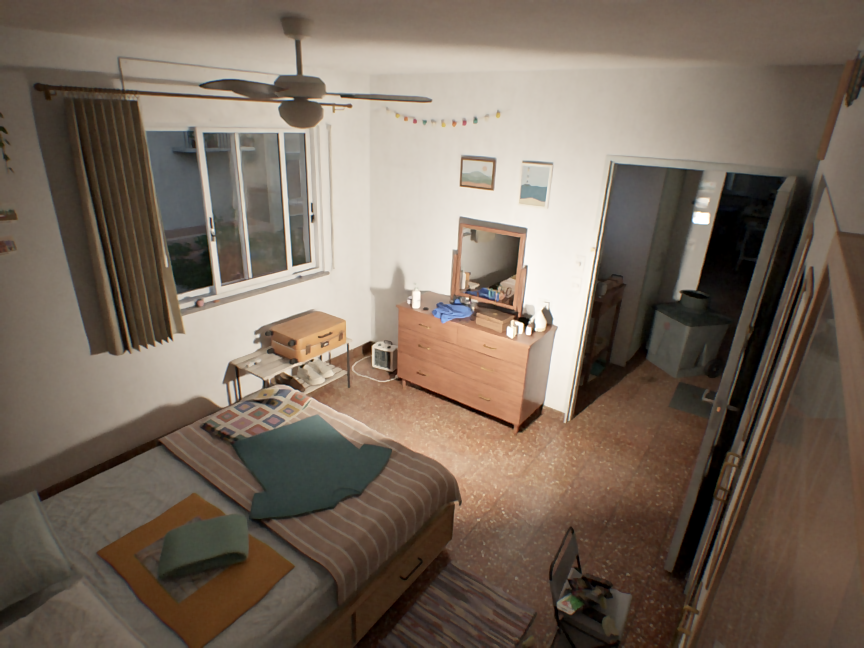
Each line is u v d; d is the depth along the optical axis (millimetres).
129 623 1720
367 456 2588
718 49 2152
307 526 2146
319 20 1897
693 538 2859
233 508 2253
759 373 2023
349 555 2008
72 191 2640
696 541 2762
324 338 3834
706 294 4677
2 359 2577
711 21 1623
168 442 2633
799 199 2650
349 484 2384
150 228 2901
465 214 3949
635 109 3006
